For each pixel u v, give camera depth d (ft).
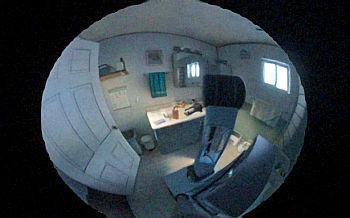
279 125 1.567
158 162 3.799
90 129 1.307
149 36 2.030
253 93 2.962
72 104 0.735
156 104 4.192
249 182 0.184
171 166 3.541
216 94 0.508
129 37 1.676
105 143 1.772
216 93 0.507
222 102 0.521
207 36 2.231
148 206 1.197
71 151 0.505
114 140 2.252
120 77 2.731
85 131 1.114
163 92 3.744
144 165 3.558
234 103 0.482
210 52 3.642
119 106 3.348
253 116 3.170
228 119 0.554
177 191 0.989
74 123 0.796
